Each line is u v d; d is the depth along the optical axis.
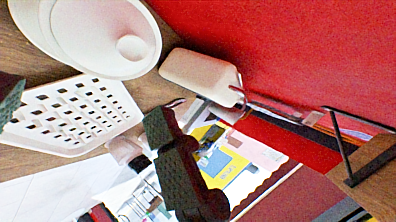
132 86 0.258
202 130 2.999
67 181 1.470
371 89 0.157
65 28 0.092
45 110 0.159
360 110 0.238
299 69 0.184
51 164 0.243
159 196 3.246
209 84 0.208
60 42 0.098
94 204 2.413
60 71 0.163
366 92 0.169
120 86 0.215
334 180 0.322
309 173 1.987
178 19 0.191
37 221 1.560
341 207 1.310
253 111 1.210
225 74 0.204
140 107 0.317
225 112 0.746
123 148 0.292
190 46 0.296
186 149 0.072
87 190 1.908
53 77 0.162
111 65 0.125
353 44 0.105
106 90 0.219
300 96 0.314
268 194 2.293
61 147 0.229
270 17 0.114
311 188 1.875
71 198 1.750
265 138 1.269
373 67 0.121
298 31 0.116
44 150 0.193
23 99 0.152
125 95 0.239
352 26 0.091
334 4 0.082
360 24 0.087
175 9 0.168
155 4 0.177
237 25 0.146
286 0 0.093
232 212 2.555
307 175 1.994
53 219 1.775
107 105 0.240
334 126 0.296
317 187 1.830
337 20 0.091
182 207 0.058
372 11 0.077
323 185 1.793
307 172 2.014
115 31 0.106
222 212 0.056
